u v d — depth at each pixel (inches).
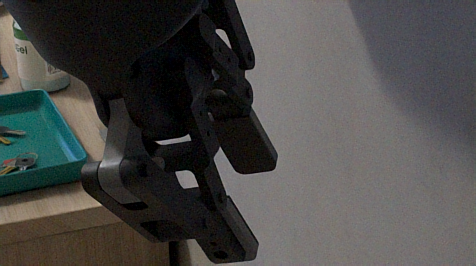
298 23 22.38
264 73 25.13
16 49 44.66
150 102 14.36
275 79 24.43
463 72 15.95
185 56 15.62
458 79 16.13
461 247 16.93
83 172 14.04
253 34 25.46
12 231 34.50
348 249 21.73
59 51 13.87
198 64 16.01
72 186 36.73
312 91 22.24
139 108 14.20
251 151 18.27
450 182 16.93
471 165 16.18
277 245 26.36
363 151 20.14
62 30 13.49
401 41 17.80
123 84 14.07
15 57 49.73
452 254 17.27
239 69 17.90
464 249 16.84
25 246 35.17
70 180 36.79
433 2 16.50
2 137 40.18
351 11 19.60
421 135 17.65
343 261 22.11
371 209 20.22
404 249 19.06
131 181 13.74
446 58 16.39
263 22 24.59
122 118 14.31
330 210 22.36
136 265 37.10
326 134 21.86
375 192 19.90
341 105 20.82
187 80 14.81
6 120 42.09
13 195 36.17
